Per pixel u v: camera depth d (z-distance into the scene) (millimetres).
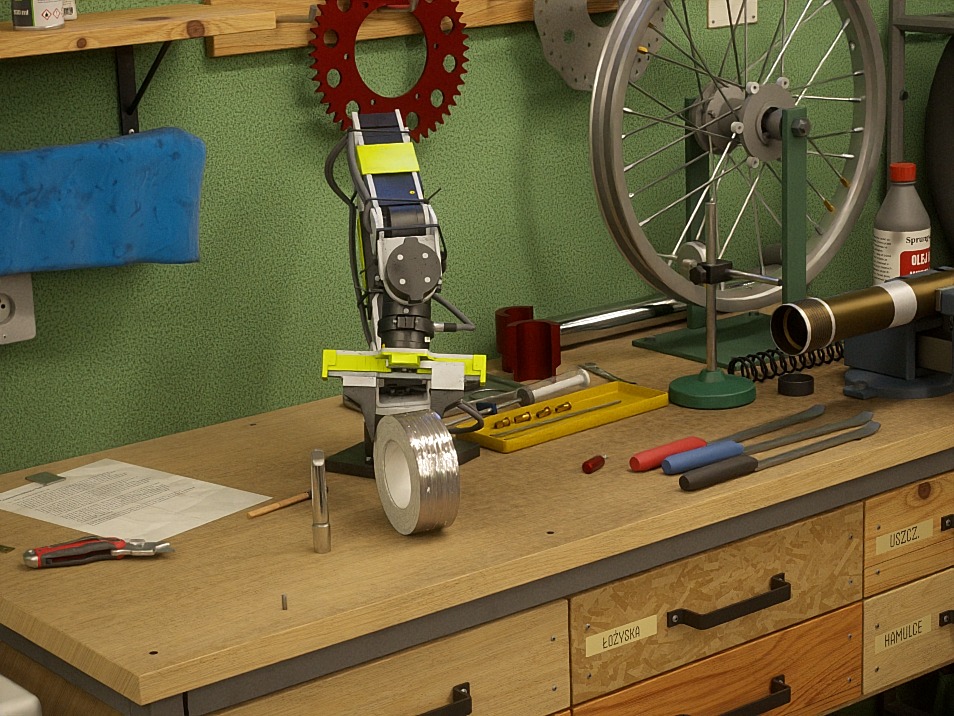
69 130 2677
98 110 2697
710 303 2880
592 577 2431
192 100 2780
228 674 2112
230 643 2118
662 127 3309
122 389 2789
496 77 3087
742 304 3156
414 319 2438
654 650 2515
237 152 2836
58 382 2729
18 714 2148
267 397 2935
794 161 3057
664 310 3292
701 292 3116
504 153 3121
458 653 2324
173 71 2755
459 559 2330
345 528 2445
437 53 2952
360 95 2880
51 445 2738
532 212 3174
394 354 2434
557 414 2858
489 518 2461
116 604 2234
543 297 3217
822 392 2928
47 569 2346
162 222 2660
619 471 2616
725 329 3261
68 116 2673
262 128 2854
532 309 3119
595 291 3281
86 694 2291
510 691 2382
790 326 2711
